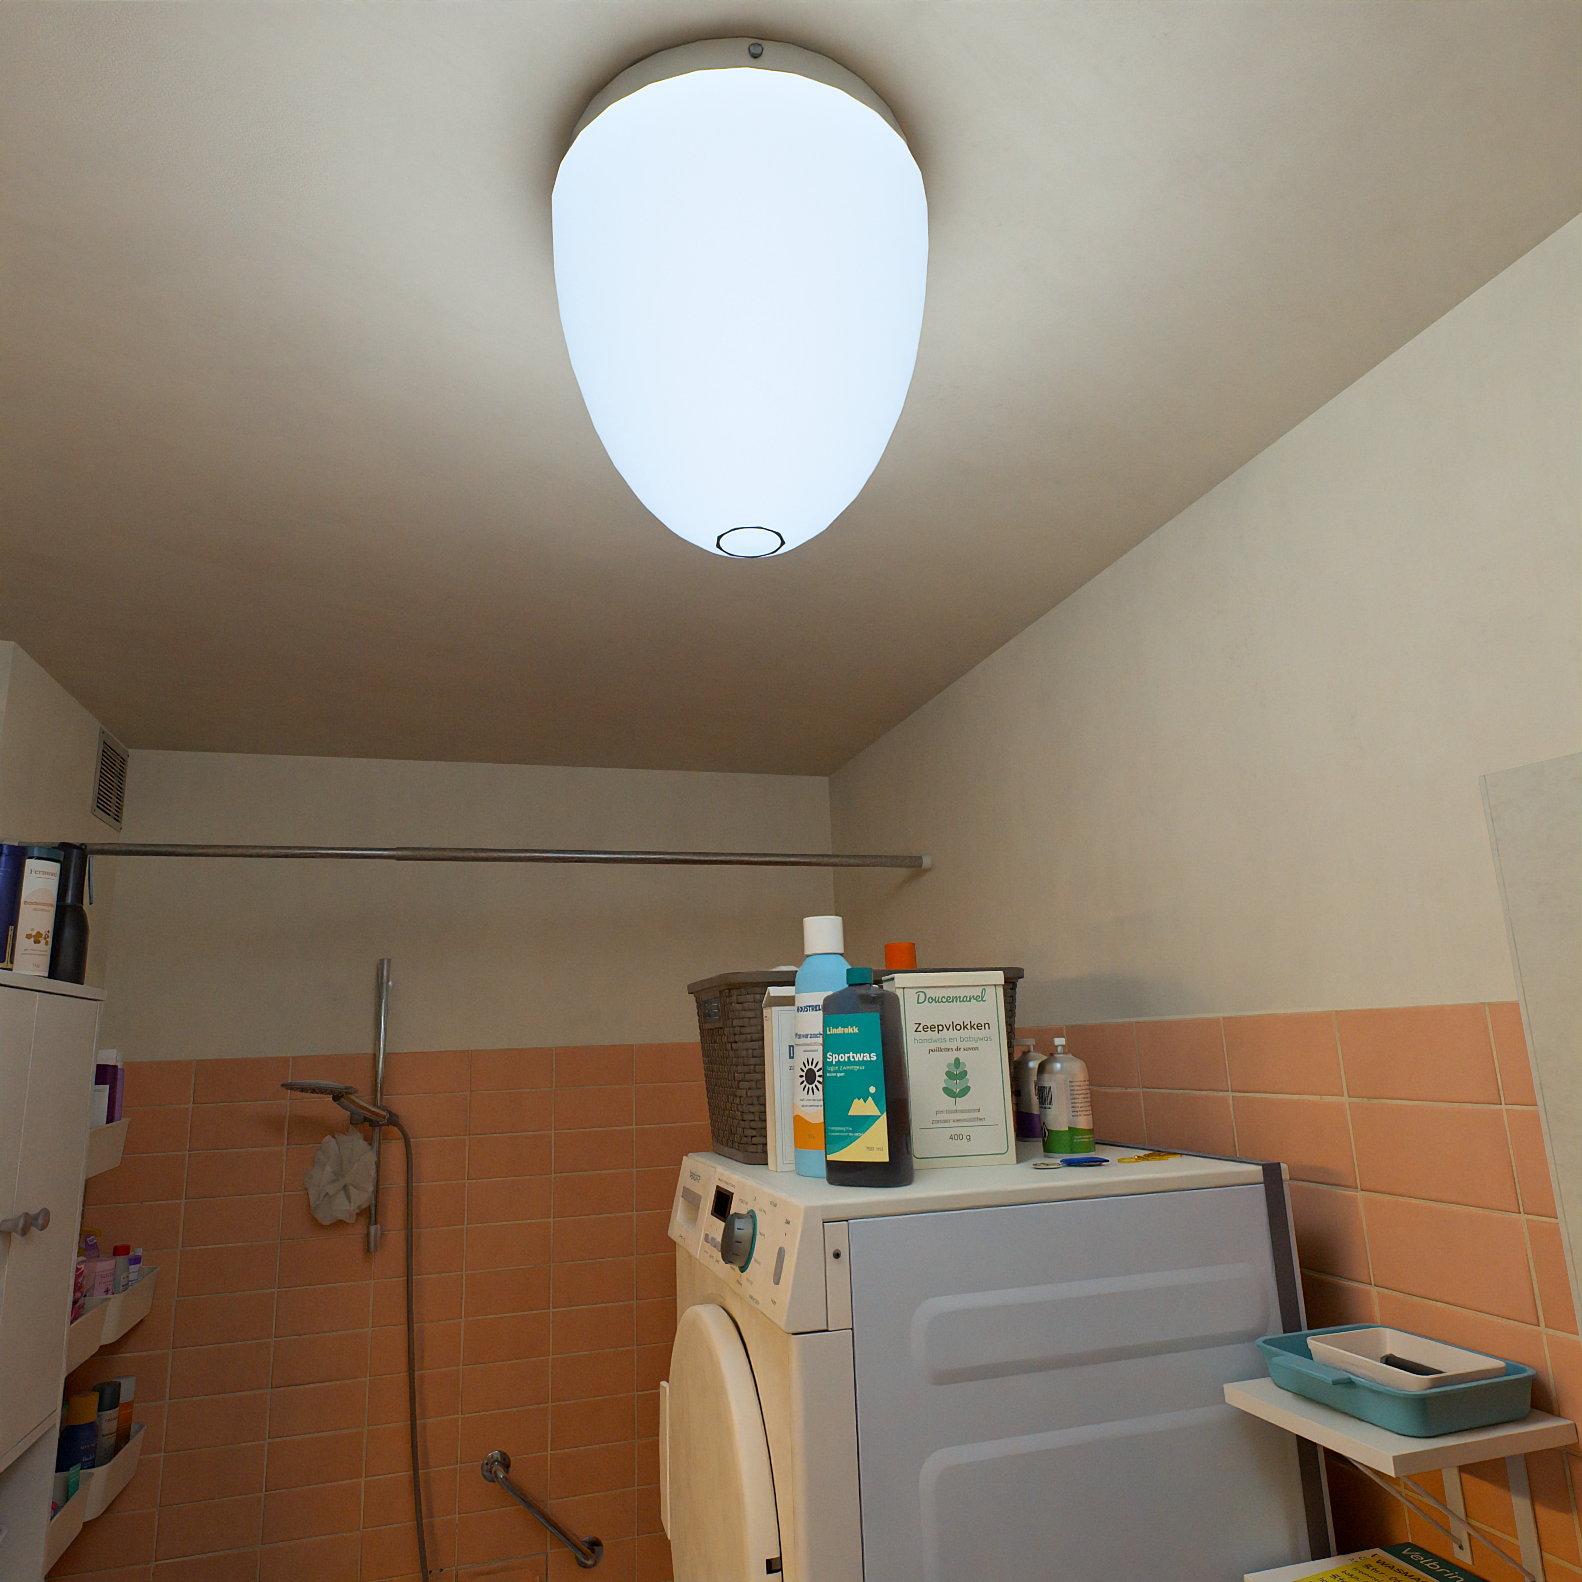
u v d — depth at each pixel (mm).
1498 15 827
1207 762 1528
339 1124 2539
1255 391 1304
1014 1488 1059
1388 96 896
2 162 911
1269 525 1424
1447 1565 1097
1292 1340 1157
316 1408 2402
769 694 2363
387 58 829
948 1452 1050
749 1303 1183
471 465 1404
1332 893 1302
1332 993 1298
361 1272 2486
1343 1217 1262
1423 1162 1160
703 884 2932
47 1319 1607
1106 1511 1080
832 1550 1000
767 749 2801
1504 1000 1085
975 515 1588
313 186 948
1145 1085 1630
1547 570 1055
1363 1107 1239
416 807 2757
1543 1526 1022
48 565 1638
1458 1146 1120
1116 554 1735
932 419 1338
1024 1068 1612
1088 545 1699
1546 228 1053
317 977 2603
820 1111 1265
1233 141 936
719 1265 1286
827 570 1755
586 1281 2621
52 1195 1612
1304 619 1359
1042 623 1978
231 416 1279
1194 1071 1523
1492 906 1100
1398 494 1227
